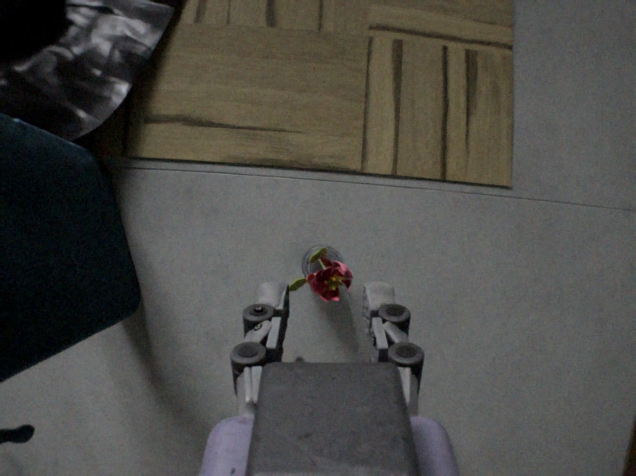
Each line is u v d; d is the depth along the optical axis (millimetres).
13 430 123
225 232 271
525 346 282
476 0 277
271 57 270
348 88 272
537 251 281
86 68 252
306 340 274
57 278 168
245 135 269
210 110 268
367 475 78
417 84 275
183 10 266
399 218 276
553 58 281
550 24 281
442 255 278
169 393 269
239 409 146
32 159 169
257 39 269
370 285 206
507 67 278
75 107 250
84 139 264
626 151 285
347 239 275
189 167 269
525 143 280
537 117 281
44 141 188
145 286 268
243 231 271
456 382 279
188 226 269
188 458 270
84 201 214
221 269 271
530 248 281
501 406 281
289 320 273
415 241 277
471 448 280
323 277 231
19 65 244
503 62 278
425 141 275
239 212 271
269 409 93
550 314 282
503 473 282
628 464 1069
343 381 101
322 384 100
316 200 273
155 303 269
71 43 252
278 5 270
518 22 280
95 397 267
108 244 232
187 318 270
